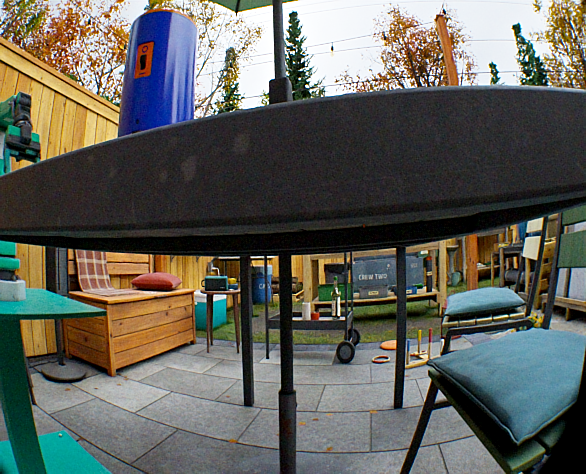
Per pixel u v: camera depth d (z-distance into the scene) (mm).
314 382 1969
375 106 119
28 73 1822
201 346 2931
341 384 1885
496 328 863
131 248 608
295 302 5962
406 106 115
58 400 1299
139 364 2223
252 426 1400
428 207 110
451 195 107
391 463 954
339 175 120
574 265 473
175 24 220
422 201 110
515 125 100
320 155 123
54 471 710
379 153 117
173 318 2704
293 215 124
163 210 141
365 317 3888
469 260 2467
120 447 1053
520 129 99
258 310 5092
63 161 169
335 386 1861
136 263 3133
